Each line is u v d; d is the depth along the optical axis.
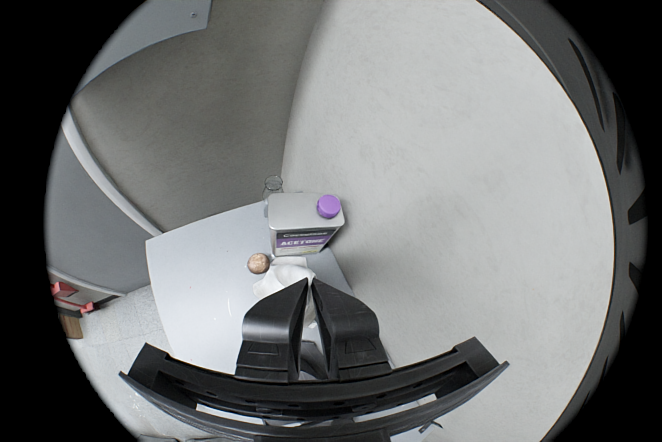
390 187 0.222
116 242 0.306
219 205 0.590
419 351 0.265
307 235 0.284
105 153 0.122
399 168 0.200
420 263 0.217
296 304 0.077
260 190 0.660
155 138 0.224
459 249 0.164
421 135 0.160
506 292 0.123
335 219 0.276
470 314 0.164
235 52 0.190
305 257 0.399
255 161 0.507
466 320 0.170
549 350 0.069
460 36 0.076
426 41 0.103
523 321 0.105
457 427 0.190
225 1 0.077
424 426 0.270
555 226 0.076
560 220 0.071
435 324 0.218
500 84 0.077
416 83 0.138
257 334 0.054
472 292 0.159
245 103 0.314
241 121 0.352
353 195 0.296
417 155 0.173
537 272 0.094
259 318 0.058
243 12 0.119
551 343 0.069
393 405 0.051
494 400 0.121
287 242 0.296
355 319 0.065
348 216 0.330
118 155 0.161
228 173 0.483
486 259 0.139
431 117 0.143
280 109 0.383
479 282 0.150
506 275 0.122
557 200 0.071
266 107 0.356
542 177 0.078
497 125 0.096
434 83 0.123
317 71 0.257
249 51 0.205
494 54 0.065
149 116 0.173
